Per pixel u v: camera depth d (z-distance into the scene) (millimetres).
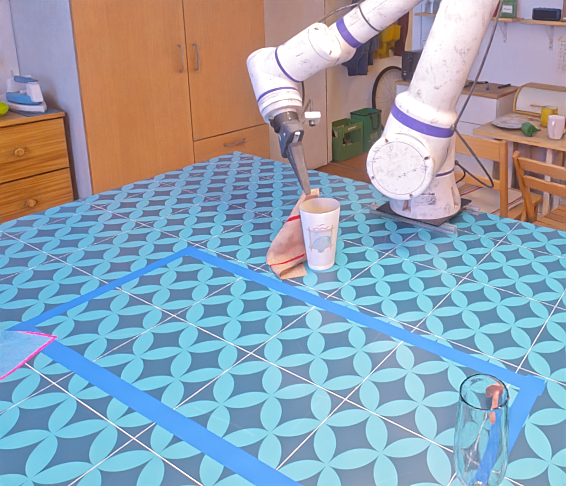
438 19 1164
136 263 1204
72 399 814
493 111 3047
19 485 675
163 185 1659
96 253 1242
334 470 709
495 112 3042
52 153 2345
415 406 821
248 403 816
